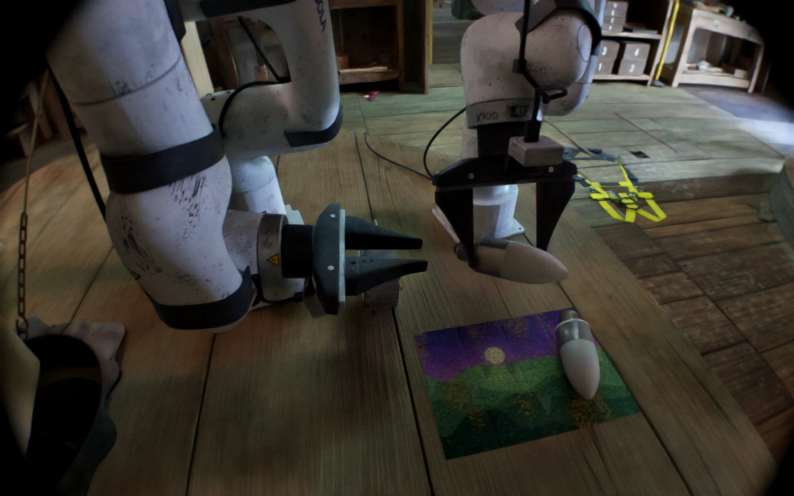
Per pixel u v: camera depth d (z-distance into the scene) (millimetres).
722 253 1547
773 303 1308
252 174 439
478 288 559
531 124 301
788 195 1648
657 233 1657
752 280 1410
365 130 2601
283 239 356
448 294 551
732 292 1363
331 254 363
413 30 3168
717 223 1714
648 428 390
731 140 2529
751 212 1794
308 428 404
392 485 359
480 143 373
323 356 474
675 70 3418
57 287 578
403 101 3048
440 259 611
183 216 240
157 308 305
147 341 494
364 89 3325
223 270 284
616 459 367
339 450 386
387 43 3257
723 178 2067
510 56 314
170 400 427
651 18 3197
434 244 641
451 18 6794
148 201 227
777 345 1162
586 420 401
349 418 412
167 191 234
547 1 277
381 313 526
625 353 466
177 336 501
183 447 385
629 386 430
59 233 701
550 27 286
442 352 475
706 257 1525
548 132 2522
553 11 276
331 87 355
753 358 1130
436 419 409
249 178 438
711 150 2367
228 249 333
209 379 450
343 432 400
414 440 393
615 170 2112
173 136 229
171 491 349
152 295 283
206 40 2821
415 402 425
